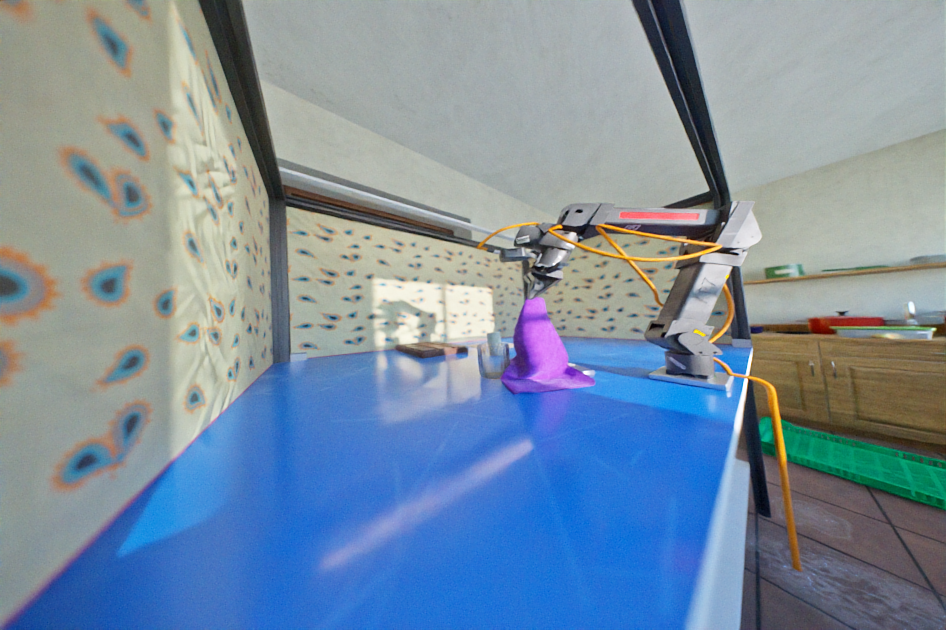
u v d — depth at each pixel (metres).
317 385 0.406
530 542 0.111
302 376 0.480
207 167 0.273
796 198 1.464
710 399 0.285
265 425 0.250
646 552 0.105
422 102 0.905
